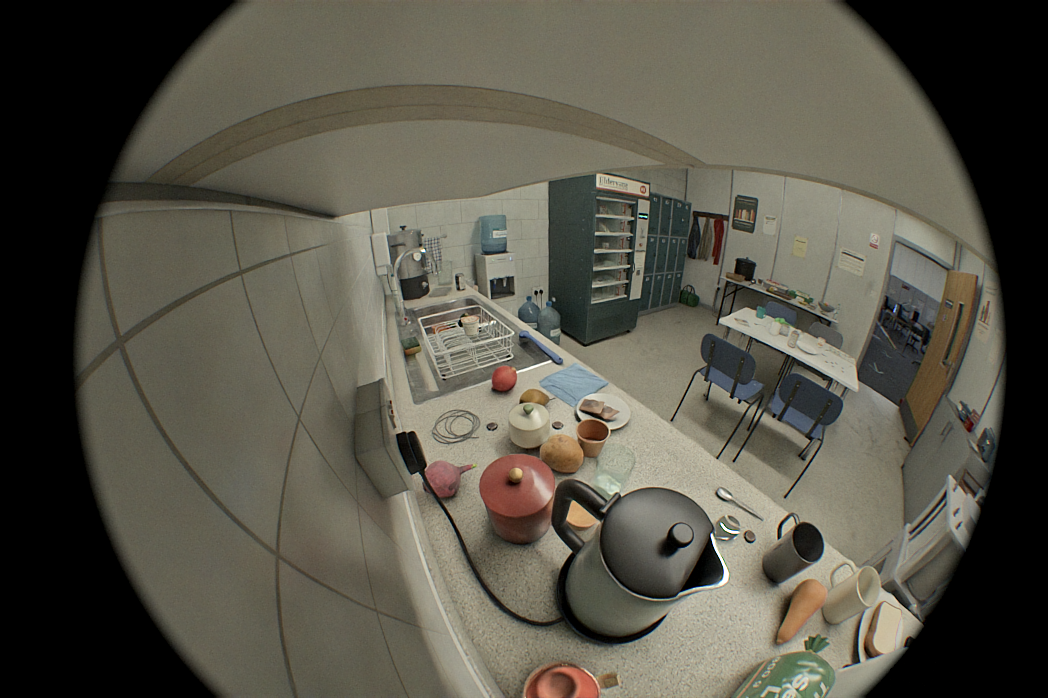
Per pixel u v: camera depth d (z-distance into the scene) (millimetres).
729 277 3196
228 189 60
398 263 1075
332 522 121
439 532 390
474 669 170
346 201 248
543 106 82
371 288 880
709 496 428
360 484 207
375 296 998
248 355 85
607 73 52
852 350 2105
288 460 101
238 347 77
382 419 273
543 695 165
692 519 202
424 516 414
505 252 2447
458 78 54
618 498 240
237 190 68
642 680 170
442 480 422
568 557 340
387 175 175
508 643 235
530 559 356
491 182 307
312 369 178
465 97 68
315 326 206
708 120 70
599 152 155
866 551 525
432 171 196
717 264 3834
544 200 2717
